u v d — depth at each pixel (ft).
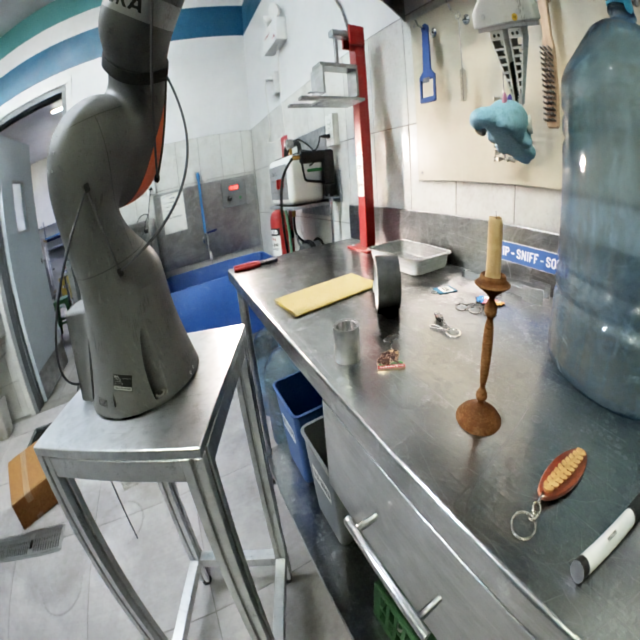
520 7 0.895
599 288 1.612
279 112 6.084
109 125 1.220
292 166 4.533
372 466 1.229
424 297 2.244
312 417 3.664
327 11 3.761
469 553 0.744
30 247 7.129
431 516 0.888
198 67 6.971
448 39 2.243
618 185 1.332
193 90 7.085
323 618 2.949
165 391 1.629
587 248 1.648
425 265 2.658
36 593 2.559
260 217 8.838
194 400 1.613
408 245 3.301
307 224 5.937
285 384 4.283
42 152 15.015
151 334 1.578
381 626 2.405
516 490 0.813
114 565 1.694
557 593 0.521
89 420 1.490
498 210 2.330
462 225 2.676
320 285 2.666
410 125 3.017
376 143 3.589
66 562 3.205
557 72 1.434
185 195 7.663
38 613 2.311
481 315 1.880
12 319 5.793
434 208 3.005
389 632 2.270
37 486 3.770
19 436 5.647
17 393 6.110
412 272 2.674
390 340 1.747
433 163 2.823
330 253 3.781
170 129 7.065
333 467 1.665
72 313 1.541
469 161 2.438
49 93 5.029
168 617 2.891
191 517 4.190
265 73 6.367
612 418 0.916
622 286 1.442
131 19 0.973
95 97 1.187
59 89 5.168
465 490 0.862
